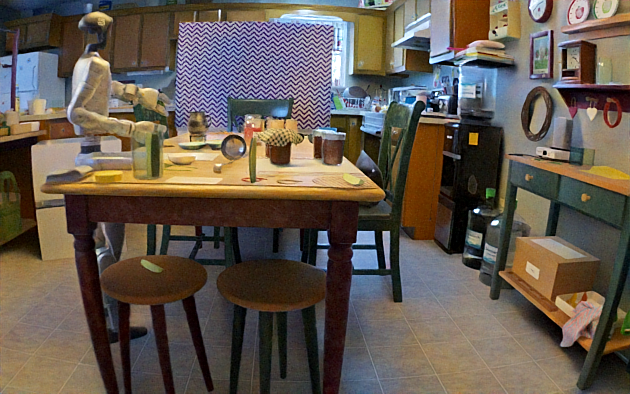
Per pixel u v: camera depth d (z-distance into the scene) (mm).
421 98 3250
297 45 3058
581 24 1645
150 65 4626
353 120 4670
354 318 1897
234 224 1015
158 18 4501
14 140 2245
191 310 1208
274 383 1386
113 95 1652
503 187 2706
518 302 2045
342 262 1054
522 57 2379
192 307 1208
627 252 1117
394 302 2071
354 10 4667
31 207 2707
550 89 2098
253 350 1591
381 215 1949
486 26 2777
